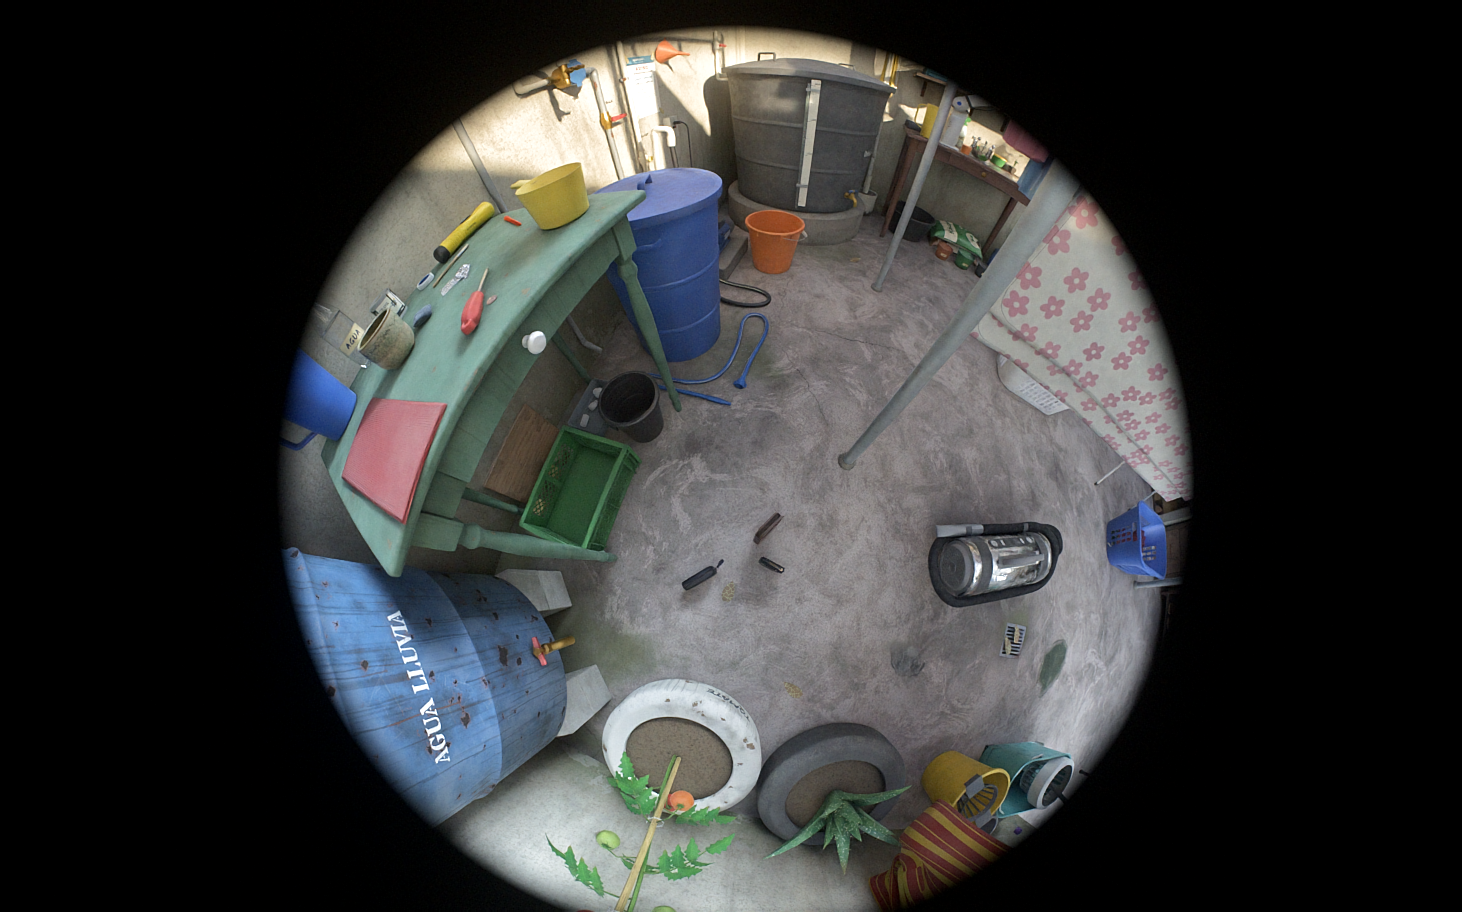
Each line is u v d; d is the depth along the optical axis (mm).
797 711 847
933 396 1165
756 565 995
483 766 280
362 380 304
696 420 1148
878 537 1006
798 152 940
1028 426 1121
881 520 1023
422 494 243
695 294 901
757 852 527
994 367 1222
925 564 970
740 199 1372
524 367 369
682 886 343
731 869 438
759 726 835
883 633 911
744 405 1161
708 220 675
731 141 1280
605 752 685
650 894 291
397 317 250
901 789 492
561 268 329
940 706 808
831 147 883
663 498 1066
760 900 323
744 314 1303
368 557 433
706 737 727
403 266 322
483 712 333
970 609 909
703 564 1000
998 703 776
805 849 553
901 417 1136
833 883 386
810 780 667
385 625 240
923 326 1288
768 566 881
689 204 569
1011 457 1076
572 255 334
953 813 408
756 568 992
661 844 488
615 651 917
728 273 1345
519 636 539
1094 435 1105
